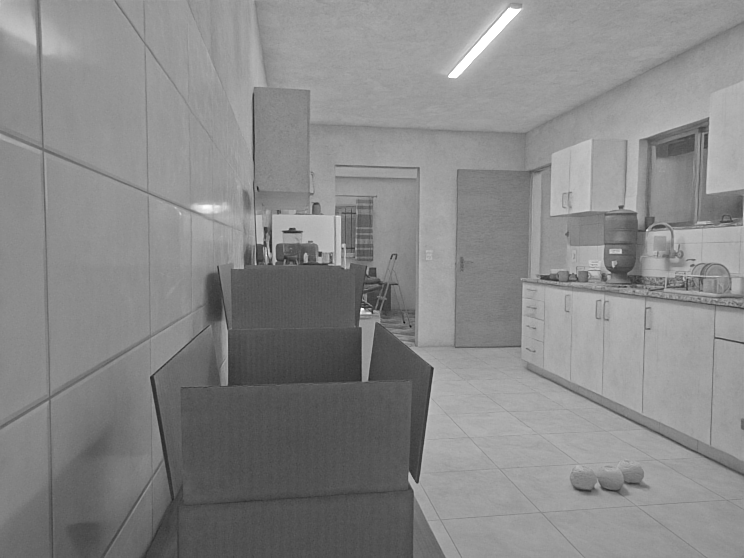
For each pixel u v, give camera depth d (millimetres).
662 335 3082
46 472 413
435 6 3012
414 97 4758
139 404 662
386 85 4423
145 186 691
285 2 2975
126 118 613
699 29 3326
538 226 6109
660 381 3101
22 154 377
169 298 824
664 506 2286
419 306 6072
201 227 1119
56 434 430
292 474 428
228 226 1600
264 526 429
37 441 398
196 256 1059
